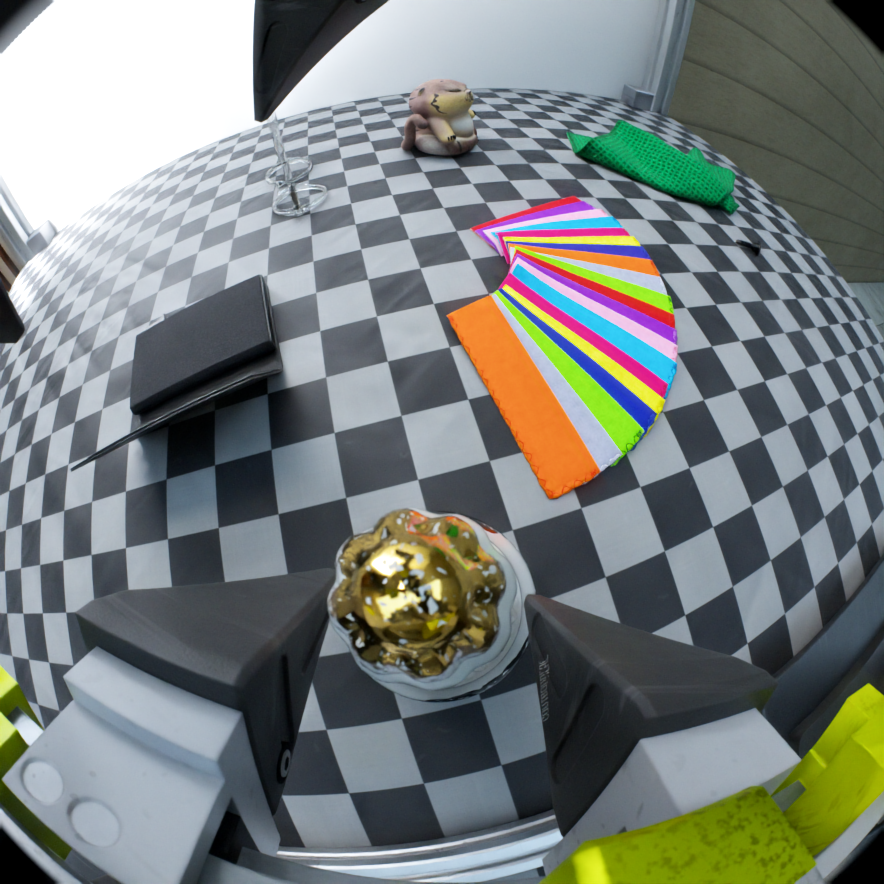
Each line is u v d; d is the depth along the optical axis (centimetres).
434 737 12.7
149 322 22.0
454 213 25.3
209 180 31.0
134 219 29.6
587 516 16.5
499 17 29.7
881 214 94.9
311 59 6.7
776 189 87.7
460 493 17.0
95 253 27.8
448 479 17.3
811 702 9.3
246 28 23.2
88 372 20.6
